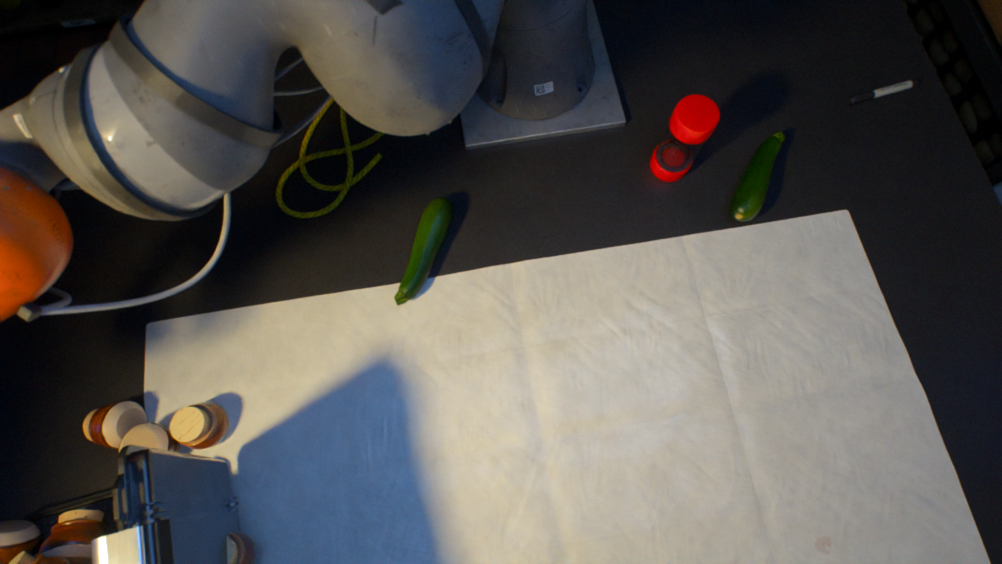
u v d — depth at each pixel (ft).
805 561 2.570
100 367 2.857
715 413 2.776
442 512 2.638
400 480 2.678
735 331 2.900
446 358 2.864
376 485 2.670
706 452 2.717
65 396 2.812
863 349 2.870
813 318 2.925
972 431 2.753
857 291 2.972
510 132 3.221
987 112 4.898
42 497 2.665
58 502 2.658
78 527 2.367
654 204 3.136
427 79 1.394
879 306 2.945
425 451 2.718
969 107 5.042
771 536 2.604
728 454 2.713
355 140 3.266
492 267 3.009
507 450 2.724
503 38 2.834
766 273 3.004
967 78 5.049
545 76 2.996
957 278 2.998
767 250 3.046
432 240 2.923
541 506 2.642
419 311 2.943
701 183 3.176
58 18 5.837
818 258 3.031
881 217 3.109
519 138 3.217
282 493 2.665
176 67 1.232
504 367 2.838
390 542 2.598
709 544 2.595
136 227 3.097
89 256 3.044
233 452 2.721
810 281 2.986
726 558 2.576
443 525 2.621
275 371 2.841
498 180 3.184
